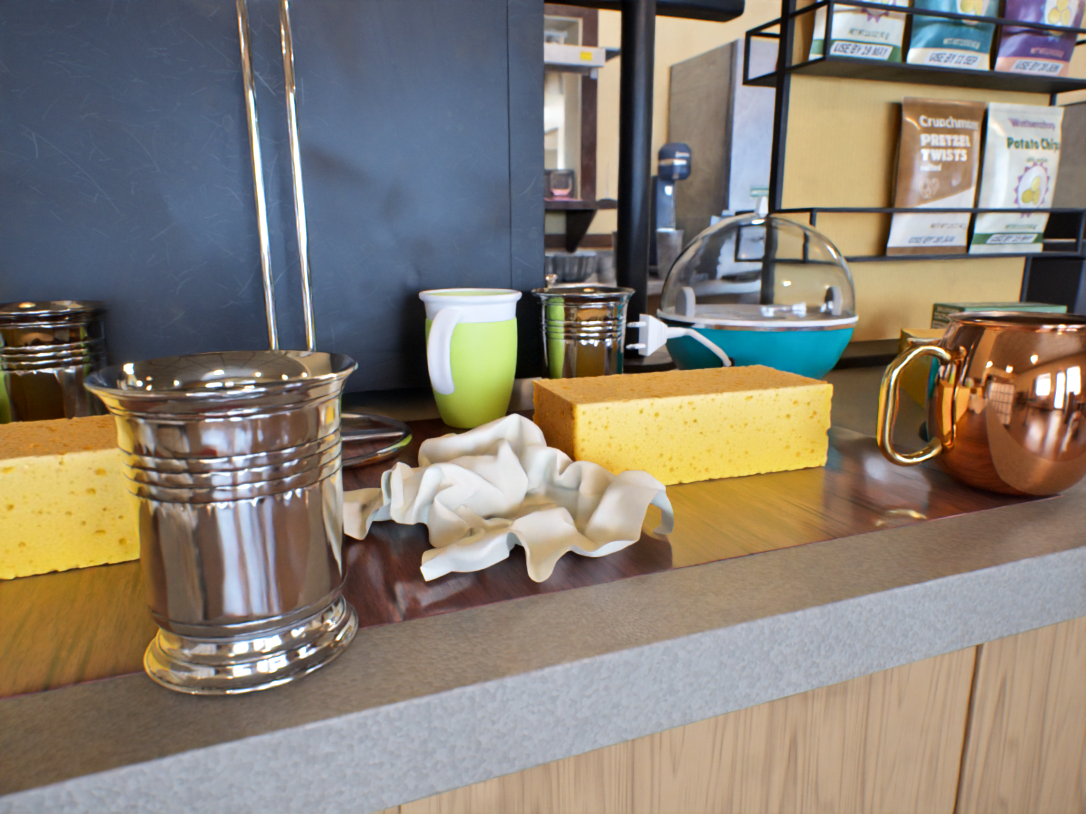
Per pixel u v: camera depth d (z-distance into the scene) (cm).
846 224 94.3
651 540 38.4
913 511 42.2
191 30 55.7
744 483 47.1
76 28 53.2
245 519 24.6
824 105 89.3
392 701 25.4
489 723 26.8
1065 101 412.4
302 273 53.1
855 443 55.9
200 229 58.7
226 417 23.4
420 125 63.1
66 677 26.9
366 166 62.2
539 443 42.4
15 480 33.8
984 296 105.9
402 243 64.7
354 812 25.5
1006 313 47.9
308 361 30.3
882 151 93.9
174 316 59.4
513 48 64.6
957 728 79.8
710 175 301.3
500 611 31.4
